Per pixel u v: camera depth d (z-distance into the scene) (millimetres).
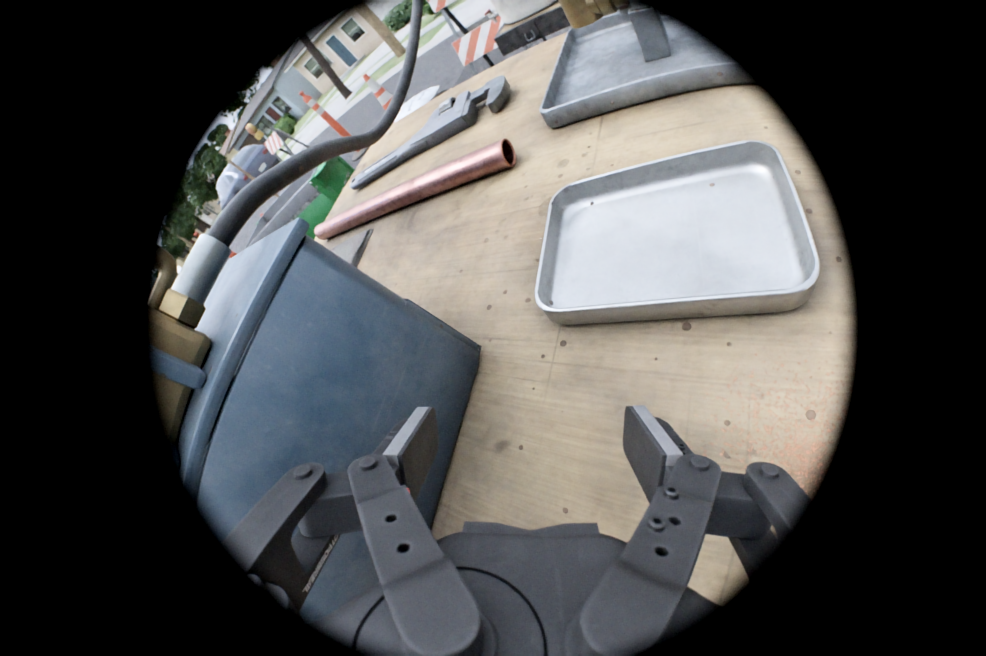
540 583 53
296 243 122
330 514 82
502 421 199
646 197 208
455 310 269
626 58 296
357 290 147
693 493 71
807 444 113
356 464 89
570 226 234
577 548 60
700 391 147
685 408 148
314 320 130
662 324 171
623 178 209
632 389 166
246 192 138
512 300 239
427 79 4114
